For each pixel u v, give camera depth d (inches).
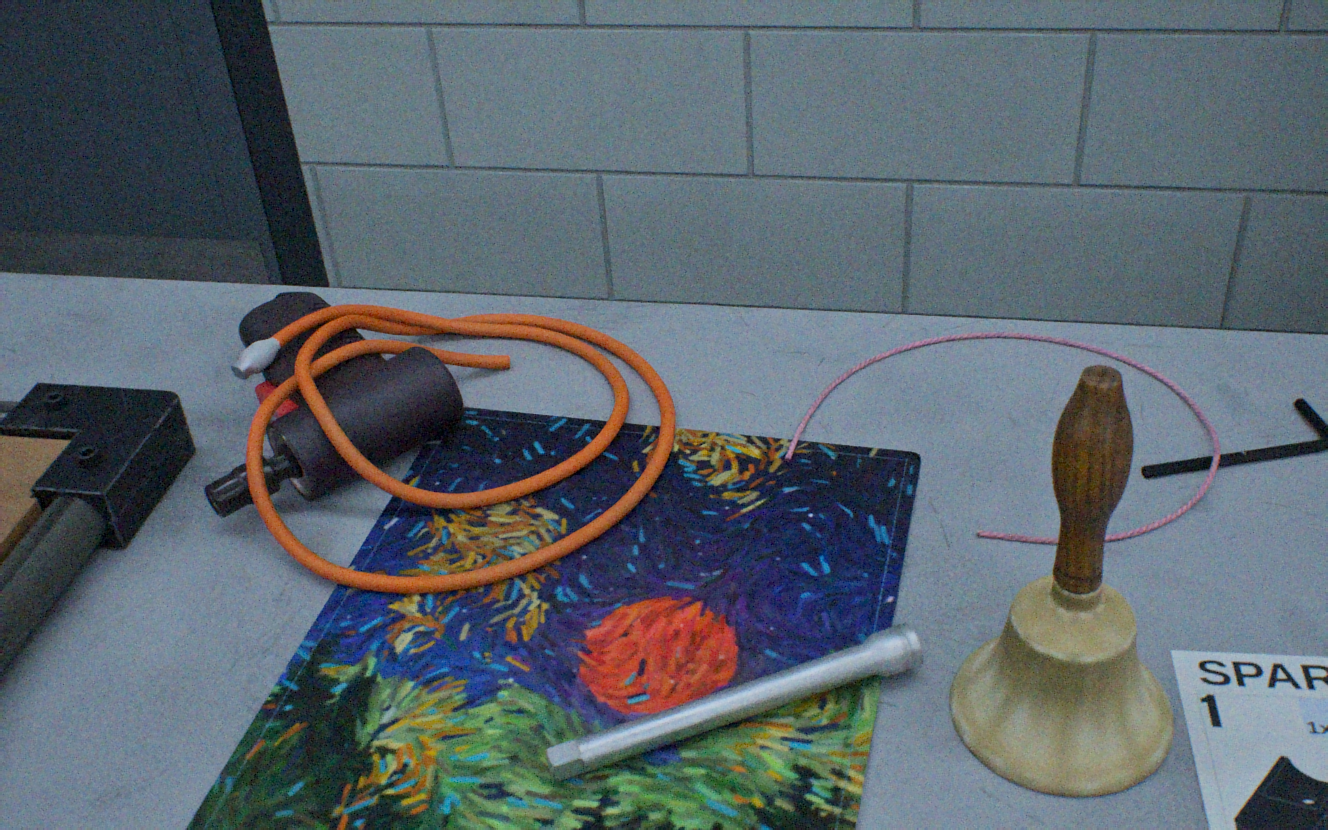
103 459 26.57
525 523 26.20
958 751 21.46
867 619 23.64
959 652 23.05
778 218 75.22
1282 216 69.74
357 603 24.80
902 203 73.30
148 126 79.48
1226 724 21.49
